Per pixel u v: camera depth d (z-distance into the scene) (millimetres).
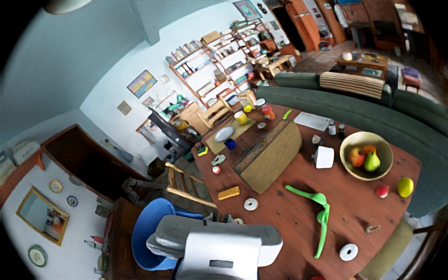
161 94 2662
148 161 3213
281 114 876
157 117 1921
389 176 256
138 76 2242
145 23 1056
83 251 511
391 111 323
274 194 534
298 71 2857
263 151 496
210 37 2186
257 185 519
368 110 427
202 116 1508
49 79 476
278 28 2764
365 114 440
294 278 243
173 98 2815
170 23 1883
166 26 1908
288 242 360
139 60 2092
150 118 1903
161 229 158
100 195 1346
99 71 1558
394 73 916
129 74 2144
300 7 2201
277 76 1086
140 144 2943
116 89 2156
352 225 265
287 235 382
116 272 478
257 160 492
